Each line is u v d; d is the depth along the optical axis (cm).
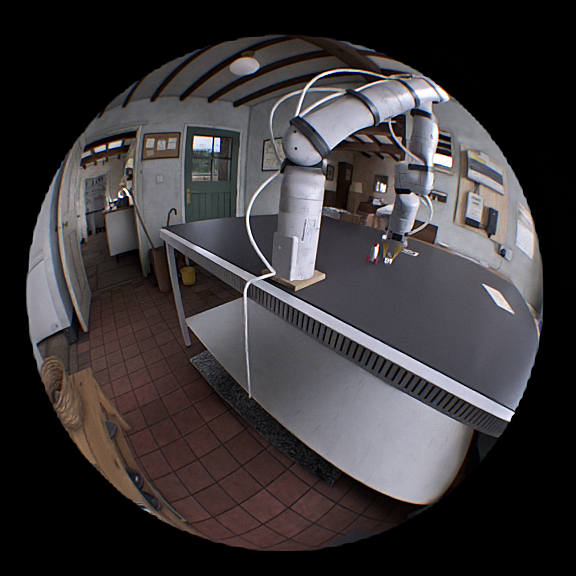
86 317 136.7
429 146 31.1
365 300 41.8
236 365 103.2
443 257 93.2
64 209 87.1
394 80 20.5
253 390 90.4
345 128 28.9
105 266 262.1
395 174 40.6
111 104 66.7
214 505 51.2
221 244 70.7
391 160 441.0
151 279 226.0
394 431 70.9
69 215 104.2
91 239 443.7
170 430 82.6
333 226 126.6
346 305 39.4
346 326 33.8
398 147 310.3
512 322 36.1
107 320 150.4
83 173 305.1
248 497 58.8
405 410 80.3
